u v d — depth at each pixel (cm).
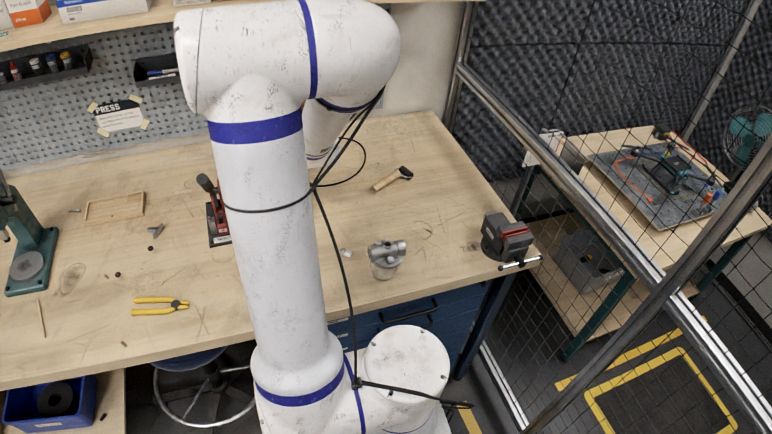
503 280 133.1
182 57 42.4
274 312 60.0
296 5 46.5
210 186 93.1
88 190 128.4
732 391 73.5
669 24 175.8
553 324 210.7
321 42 46.3
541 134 138.8
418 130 162.3
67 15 88.3
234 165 50.2
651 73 195.1
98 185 130.3
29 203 122.6
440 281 113.7
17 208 92.9
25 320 94.8
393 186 138.9
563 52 169.6
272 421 68.9
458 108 173.6
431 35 149.7
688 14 175.2
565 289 201.7
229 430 164.9
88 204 121.6
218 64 43.8
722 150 218.7
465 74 152.6
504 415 177.0
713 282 235.7
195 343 96.0
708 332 80.0
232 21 43.8
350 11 47.3
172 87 129.2
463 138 186.8
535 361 195.8
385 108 165.9
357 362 77.2
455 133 173.2
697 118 232.1
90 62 111.2
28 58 106.0
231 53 43.8
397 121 165.6
